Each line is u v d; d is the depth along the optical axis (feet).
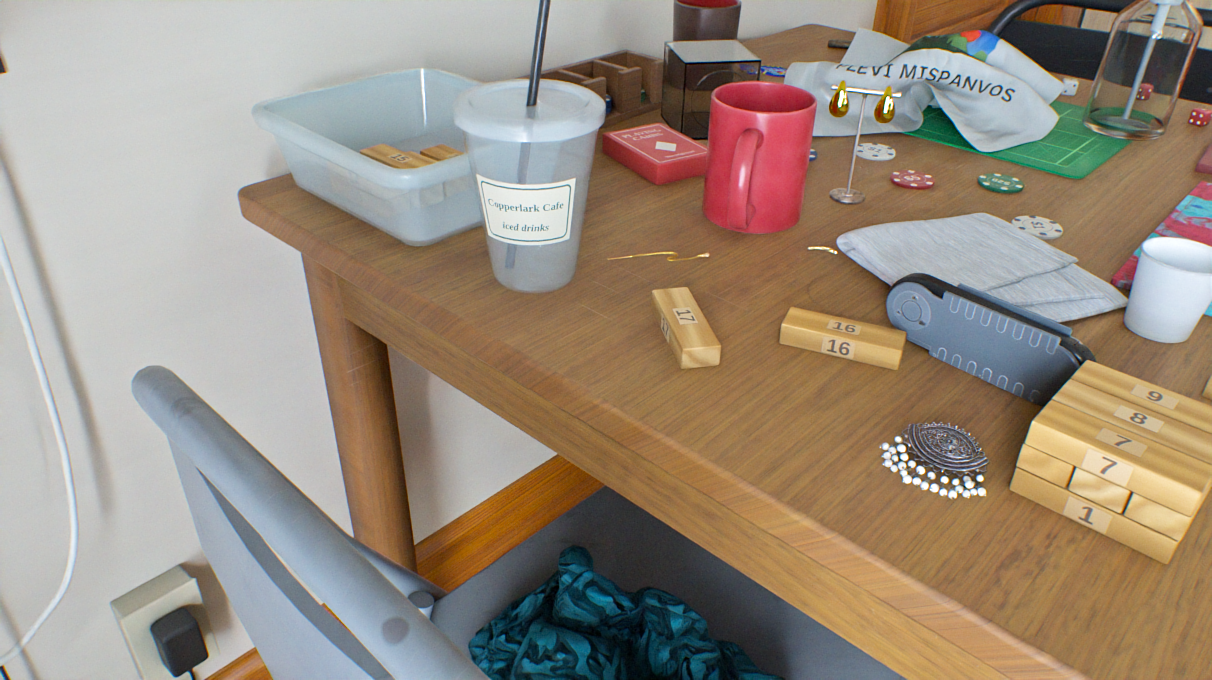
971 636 1.298
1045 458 1.445
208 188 2.571
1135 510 1.377
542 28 1.799
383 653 1.036
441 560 3.941
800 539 1.462
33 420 2.462
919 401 1.720
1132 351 1.893
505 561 2.600
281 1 2.520
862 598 1.610
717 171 2.292
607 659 2.155
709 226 2.358
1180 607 1.309
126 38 2.268
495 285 2.059
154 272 2.549
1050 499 1.466
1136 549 1.399
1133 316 1.949
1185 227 2.386
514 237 1.935
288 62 2.603
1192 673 1.213
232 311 2.777
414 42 2.889
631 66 3.186
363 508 3.034
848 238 2.188
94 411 2.578
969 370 1.799
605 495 2.848
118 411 2.631
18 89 2.140
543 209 1.891
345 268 2.186
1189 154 2.908
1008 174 2.724
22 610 2.652
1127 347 1.906
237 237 2.695
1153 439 1.401
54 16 2.137
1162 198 2.595
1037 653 1.236
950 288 1.795
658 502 1.915
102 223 2.395
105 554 2.780
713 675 2.146
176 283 2.610
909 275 1.853
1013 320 1.693
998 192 2.601
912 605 1.352
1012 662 1.266
